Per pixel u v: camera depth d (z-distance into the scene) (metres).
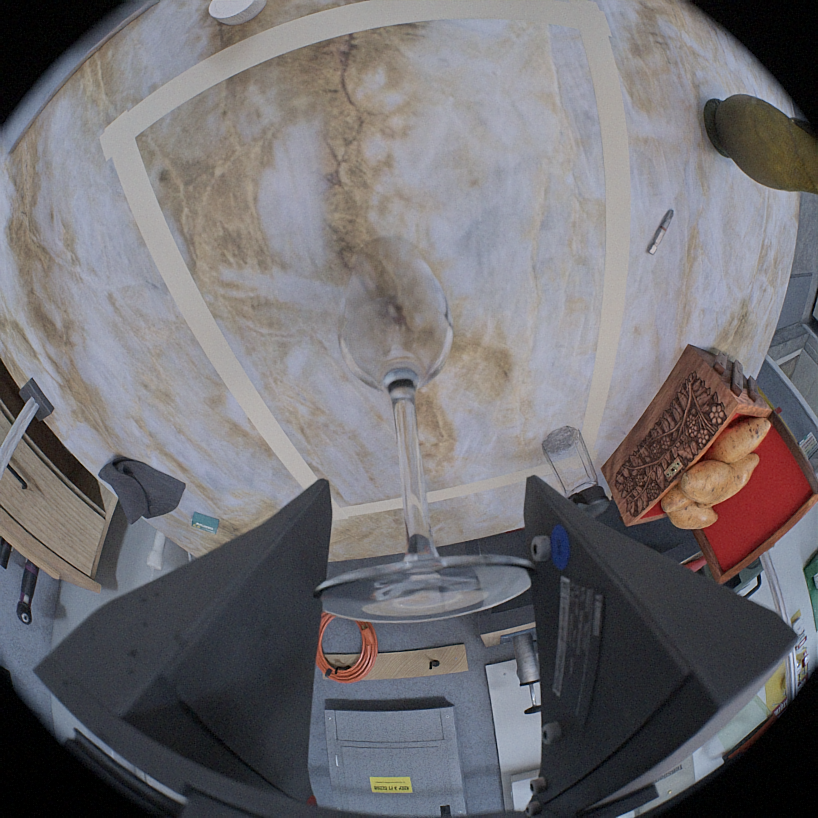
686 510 0.346
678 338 0.296
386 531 0.507
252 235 0.206
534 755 0.482
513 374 0.314
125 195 0.157
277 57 0.119
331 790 0.473
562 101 0.149
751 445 0.258
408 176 0.191
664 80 0.113
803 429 0.784
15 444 0.204
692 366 0.295
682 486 0.286
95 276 0.193
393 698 0.729
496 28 0.112
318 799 0.438
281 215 0.200
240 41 0.101
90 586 0.406
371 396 0.318
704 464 0.281
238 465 0.373
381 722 0.611
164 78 0.103
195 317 0.241
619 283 0.251
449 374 0.308
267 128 0.155
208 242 0.202
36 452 0.382
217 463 0.369
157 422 0.315
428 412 0.338
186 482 0.393
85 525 0.464
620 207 0.203
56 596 0.477
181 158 0.154
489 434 0.369
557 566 0.061
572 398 0.344
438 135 0.172
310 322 0.260
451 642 0.835
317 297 0.246
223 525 0.477
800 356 1.227
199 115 0.135
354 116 0.159
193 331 0.250
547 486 0.077
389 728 0.594
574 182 0.193
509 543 1.027
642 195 0.194
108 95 0.090
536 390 0.331
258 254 0.216
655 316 0.276
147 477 0.374
